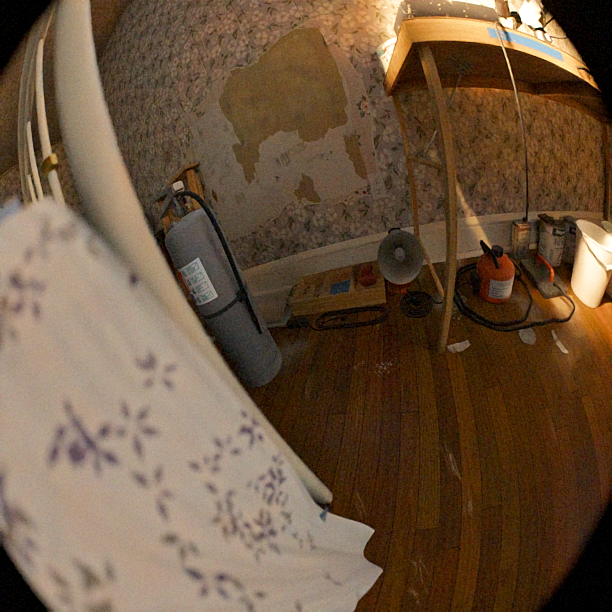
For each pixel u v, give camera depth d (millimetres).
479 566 114
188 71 706
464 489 268
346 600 73
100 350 50
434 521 258
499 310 528
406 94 569
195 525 58
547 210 444
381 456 440
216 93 782
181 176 1036
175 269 1303
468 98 440
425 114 586
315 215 1048
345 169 868
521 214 561
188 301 1325
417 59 316
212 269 594
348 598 76
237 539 72
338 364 738
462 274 753
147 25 446
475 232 745
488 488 229
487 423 336
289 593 58
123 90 773
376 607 164
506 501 175
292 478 144
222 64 674
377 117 680
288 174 967
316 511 187
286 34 539
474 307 608
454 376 486
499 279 500
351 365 710
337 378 694
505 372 383
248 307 679
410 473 372
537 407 247
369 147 772
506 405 325
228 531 72
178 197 538
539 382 279
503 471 228
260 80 710
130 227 78
